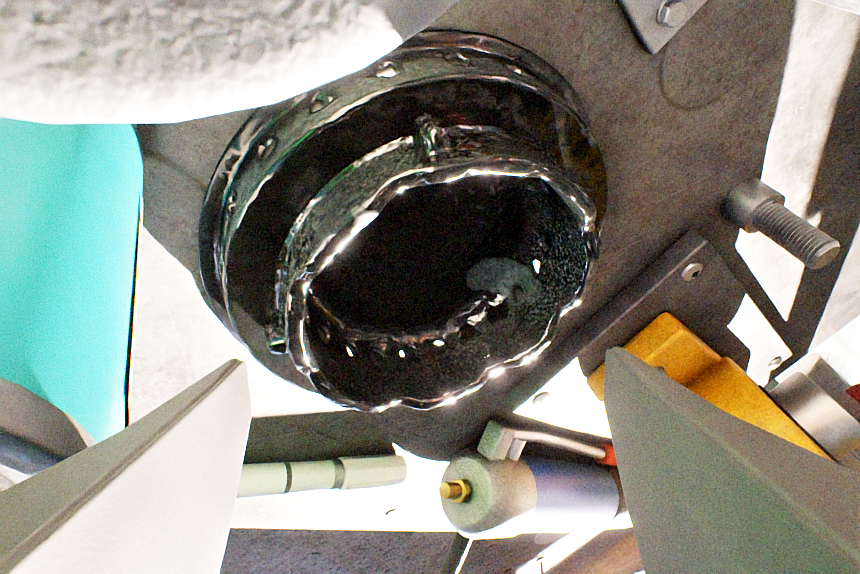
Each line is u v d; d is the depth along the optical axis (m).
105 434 0.083
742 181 0.324
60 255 0.089
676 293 0.353
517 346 0.272
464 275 0.274
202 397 0.079
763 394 0.347
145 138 0.178
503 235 0.265
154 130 0.178
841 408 0.346
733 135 0.292
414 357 0.307
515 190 0.248
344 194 0.179
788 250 0.303
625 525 0.530
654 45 0.225
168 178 0.190
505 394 0.388
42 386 0.072
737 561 0.058
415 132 0.183
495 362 0.273
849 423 0.344
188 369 0.255
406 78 0.175
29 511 0.052
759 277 0.420
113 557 0.058
